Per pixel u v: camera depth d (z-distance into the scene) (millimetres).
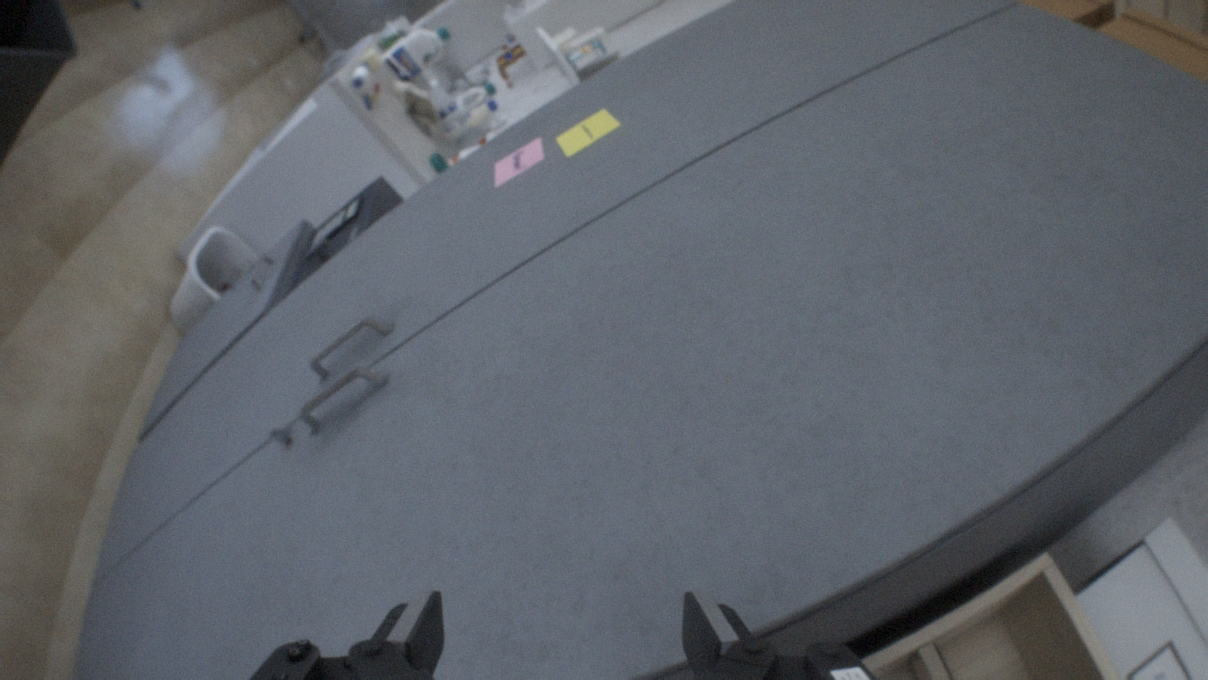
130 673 486
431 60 1848
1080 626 270
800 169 414
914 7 490
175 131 1658
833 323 317
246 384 754
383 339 581
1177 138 242
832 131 424
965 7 448
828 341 312
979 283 280
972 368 256
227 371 853
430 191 792
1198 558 245
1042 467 209
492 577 327
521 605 306
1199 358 203
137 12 1552
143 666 477
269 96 2493
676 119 557
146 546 659
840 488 259
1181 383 221
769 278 363
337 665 106
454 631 315
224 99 2065
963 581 363
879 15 510
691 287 394
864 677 99
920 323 287
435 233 680
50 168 1017
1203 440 422
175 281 1439
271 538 476
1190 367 205
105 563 750
